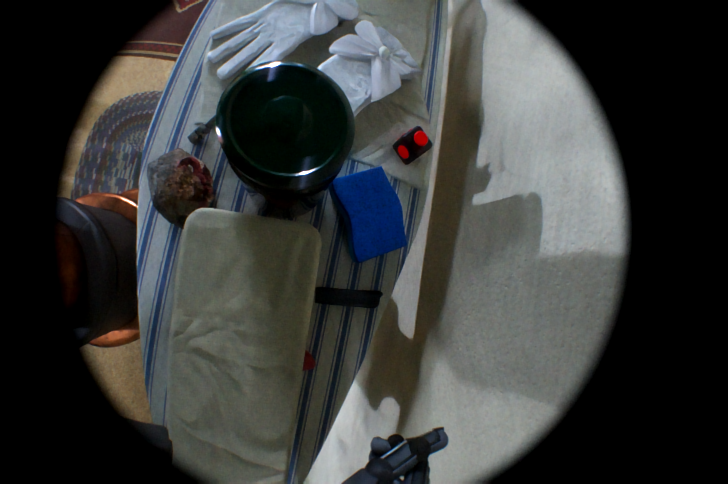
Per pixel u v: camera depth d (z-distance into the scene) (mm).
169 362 158
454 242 403
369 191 286
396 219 292
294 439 274
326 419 284
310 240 184
